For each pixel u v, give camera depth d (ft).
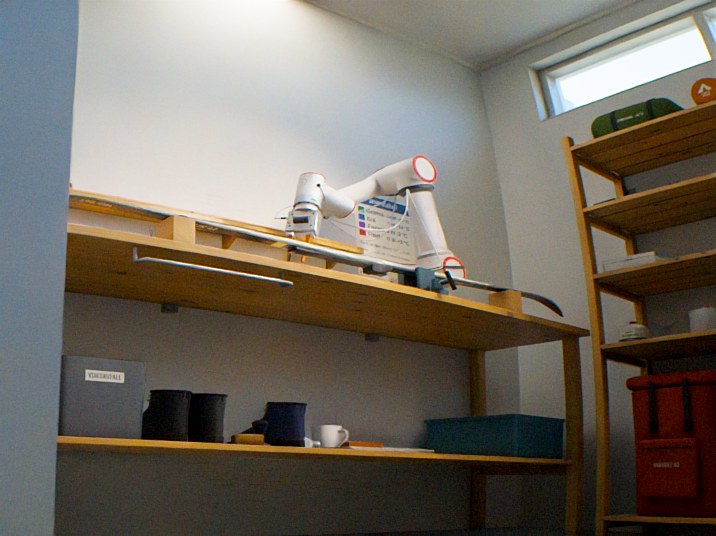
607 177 7.912
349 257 6.583
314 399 8.126
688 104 7.043
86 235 5.316
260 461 7.788
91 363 5.529
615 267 7.221
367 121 8.873
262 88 8.216
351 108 8.781
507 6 8.211
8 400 3.757
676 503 6.607
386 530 8.451
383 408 8.536
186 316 7.546
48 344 3.859
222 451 6.134
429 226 7.429
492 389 9.383
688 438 6.459
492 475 9.281
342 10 8.880
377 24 9.135
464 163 9.599
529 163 9.391
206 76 7.904
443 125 9.511
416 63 9.457
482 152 9.814
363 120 8.845
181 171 7.656
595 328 7.360
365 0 8.610
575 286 8.832
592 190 8.500
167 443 5.606
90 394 5.516
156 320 7.407
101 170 7.281
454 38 9.273
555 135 8.940
